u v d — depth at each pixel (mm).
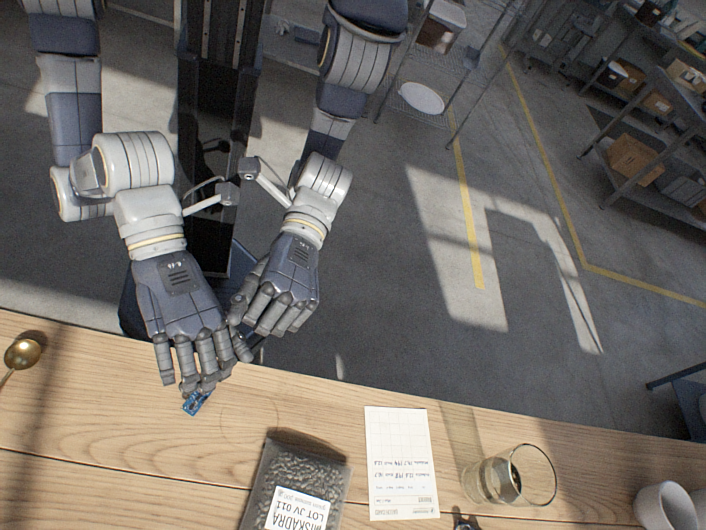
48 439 428
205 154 926
